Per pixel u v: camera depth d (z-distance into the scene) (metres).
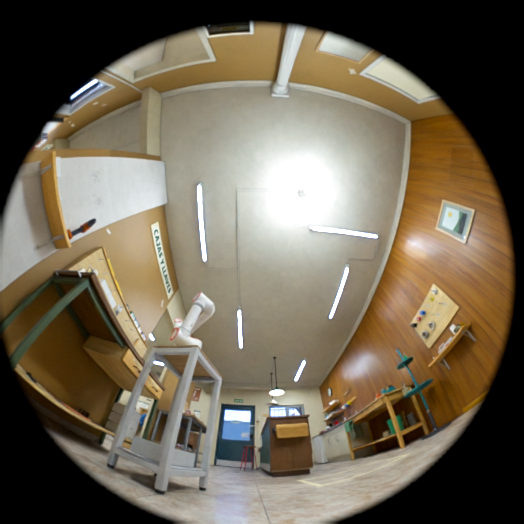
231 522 0.156
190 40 0.791
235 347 3.944
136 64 0.673
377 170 1.898
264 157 1.955
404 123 1.373
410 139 1.459
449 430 0.454
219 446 3.410
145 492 0.227
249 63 0.934
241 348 3.958
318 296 3.104
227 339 3.791
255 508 0.280
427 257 1.663
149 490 0.261
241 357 4.170
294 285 2.987
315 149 1.855
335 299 3.095
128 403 0.669
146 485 0.303
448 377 1.026
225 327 3.578
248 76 1.205
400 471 0.300
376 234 2.401
